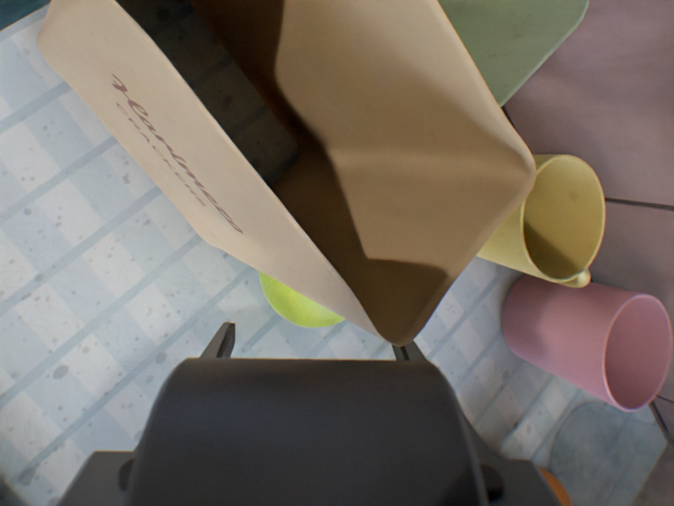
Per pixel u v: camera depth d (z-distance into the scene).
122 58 0.166
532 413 0.443
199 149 0.174
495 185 0.207
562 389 0.460
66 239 0.283
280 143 0.339
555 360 0.382
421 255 0.197
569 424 0.464
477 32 0.334
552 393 0.454
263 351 0.334
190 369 0.072
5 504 0.271
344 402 0.064
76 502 0.078
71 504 0.078
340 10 0.214
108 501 0.078
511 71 0.275
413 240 0.207
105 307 0.292
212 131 0.148
